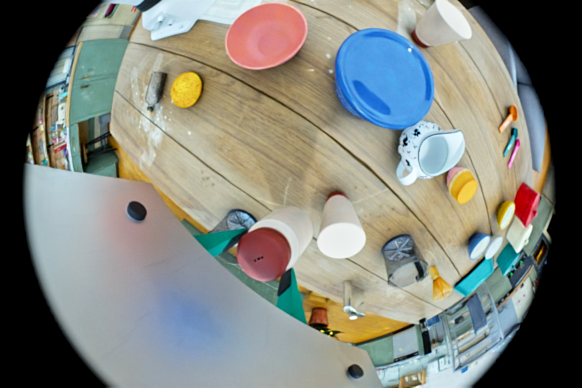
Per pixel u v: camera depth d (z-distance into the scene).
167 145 0.309
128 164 1.528
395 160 0.233
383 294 0.397
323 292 0.430
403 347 1.717
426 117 0.186
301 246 0.132
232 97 0.239
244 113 0.250
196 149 0.298
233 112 0.252
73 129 0.494
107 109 0.911
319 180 0.278
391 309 0.441
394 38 0.089
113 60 0.555
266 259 0.100
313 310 1.942
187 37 0.185
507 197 0.158
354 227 0.178
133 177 1.607
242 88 0.230
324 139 0.245
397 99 0.121
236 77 0.223
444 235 0.267
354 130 0.229
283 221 0.131
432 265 0.313
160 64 0.216
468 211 0.225
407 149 0.177
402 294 0.388
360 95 0.130
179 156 0.315
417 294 0.381
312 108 0.227
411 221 0.273
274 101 0.233
